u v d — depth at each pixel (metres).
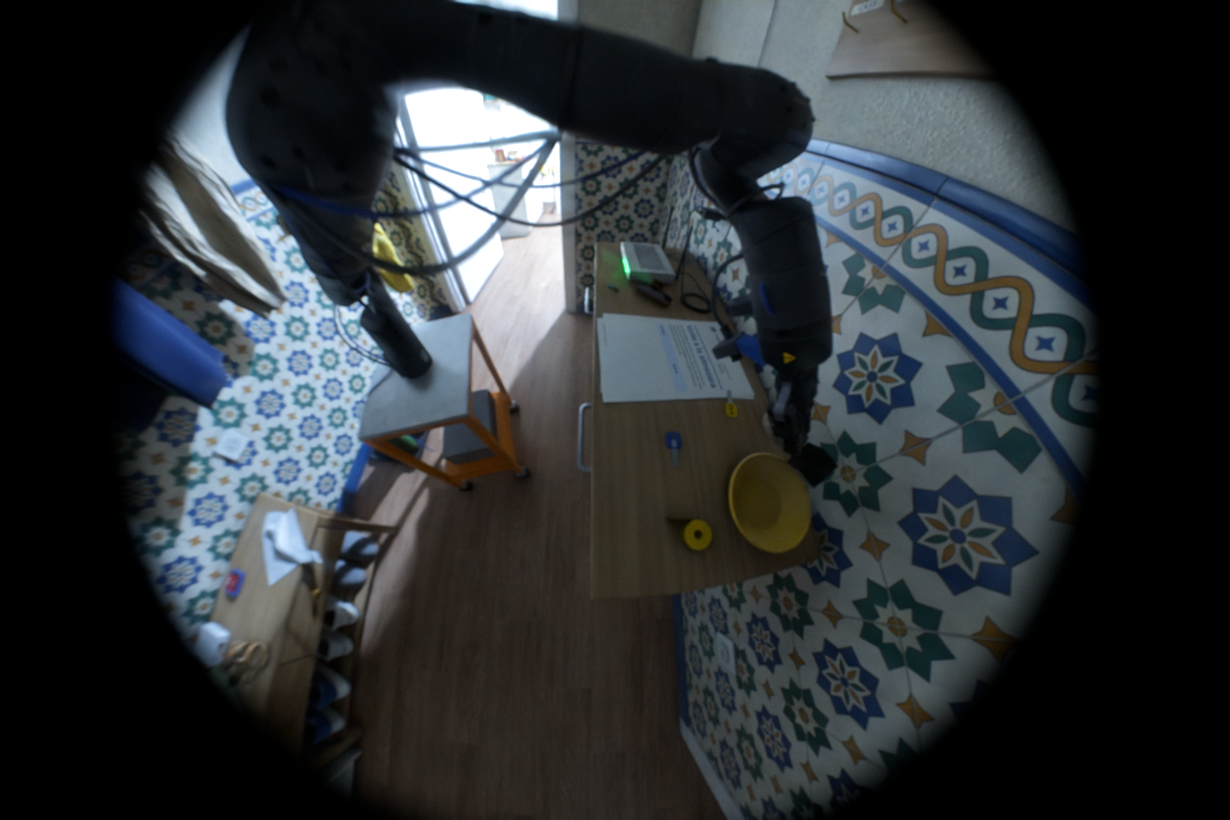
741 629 0.369
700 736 0.350
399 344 0.448
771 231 0.151
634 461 0.327
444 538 0.817
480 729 0.403
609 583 0.231
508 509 0.930
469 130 1.219
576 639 0.647
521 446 1.113
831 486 0.263
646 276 0.595
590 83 0.087
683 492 0.302
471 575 0.747
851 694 0.127
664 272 0.591
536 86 0.090
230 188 0.250
